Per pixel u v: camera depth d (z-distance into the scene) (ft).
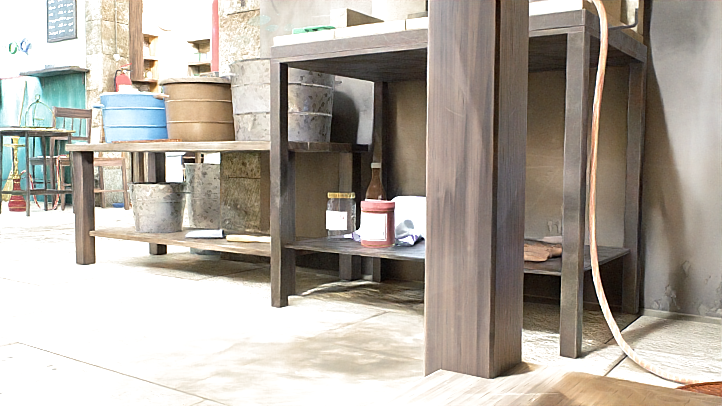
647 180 6.487
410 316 6.320
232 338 5.503
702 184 6.217
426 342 2.339
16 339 5.451
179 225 9.249
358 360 4.925
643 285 6.556
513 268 2.311
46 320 6.072
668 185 6.383
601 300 4.928
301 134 7.478
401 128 8.026
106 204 20.271
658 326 5.990
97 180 20.322
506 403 1.990
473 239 2.218
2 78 23.131
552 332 5.761
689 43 6.219
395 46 5.720
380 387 4.342
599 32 5.109
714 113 6.131
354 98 8.391
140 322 6.022
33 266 9.097
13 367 4.705
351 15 7.012
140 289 7.545
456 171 2.240
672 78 6.316
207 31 31.844
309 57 6.253
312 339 5.516
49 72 20.560
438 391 2.090
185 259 9.824
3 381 4.408
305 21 8.771
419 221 6.924
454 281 2.265
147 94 8.811
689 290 6.325
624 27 5.122
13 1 22.494
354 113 8.402
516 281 2.338
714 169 6.154
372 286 7.809
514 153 2.276
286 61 6.413
